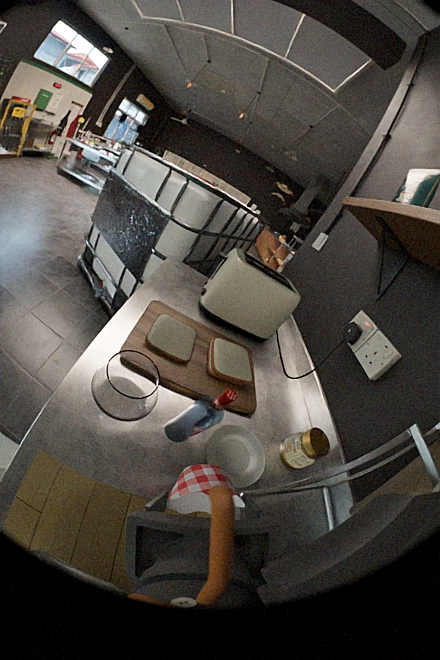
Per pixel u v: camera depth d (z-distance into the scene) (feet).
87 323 3.857
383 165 1.966
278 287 1.707
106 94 12.262
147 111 20.347
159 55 9.328
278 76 7.598
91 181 9.930
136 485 0.448
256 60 6.919
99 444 0.529
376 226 1.366
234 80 10.273
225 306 1.780
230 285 1.708
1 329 2.203
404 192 1.078
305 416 1.291
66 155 12.880
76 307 3.978
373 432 0.767
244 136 22.860
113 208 3.771
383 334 1.107
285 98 9.630
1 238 3.520
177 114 26.006
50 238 5.084
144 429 0.711
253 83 9.645
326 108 8.113
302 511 0.495
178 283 2.031
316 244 2.844
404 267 1.243
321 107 8.328
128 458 0.545
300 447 0.821
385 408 0.813
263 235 23.681
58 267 4.490
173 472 0.580
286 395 1.430
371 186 2.117
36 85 5.356
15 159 7.361
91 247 4.455
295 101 9.343
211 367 1.187
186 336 1.320
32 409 1.704
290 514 0.475
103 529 0.189
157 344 1.117
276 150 21.241
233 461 0.745
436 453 0.196
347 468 0.333
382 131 2.165
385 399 0.857
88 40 5.441
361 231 2.018
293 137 14.998
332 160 14.203
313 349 1.851
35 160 9.135
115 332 1.104
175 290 1.893
